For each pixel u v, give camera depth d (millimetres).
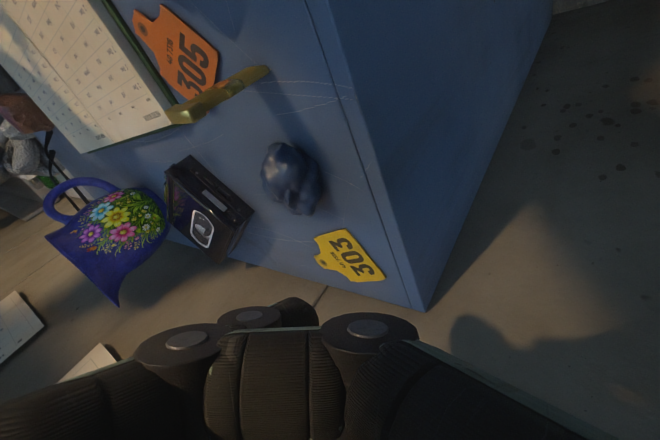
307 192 224
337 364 66
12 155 689
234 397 63
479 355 233
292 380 65
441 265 294
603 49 543
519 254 287
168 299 426
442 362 58
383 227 229
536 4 577
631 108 393
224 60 204
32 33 294
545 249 282
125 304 455
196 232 391
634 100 403
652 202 280
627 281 236
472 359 233
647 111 378
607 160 339
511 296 259
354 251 264
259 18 170
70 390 56
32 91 397
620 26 592
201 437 65
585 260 261
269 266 390
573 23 690
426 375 55
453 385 51
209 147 284
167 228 443
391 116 200
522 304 251
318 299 334
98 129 361
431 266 274
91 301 496
